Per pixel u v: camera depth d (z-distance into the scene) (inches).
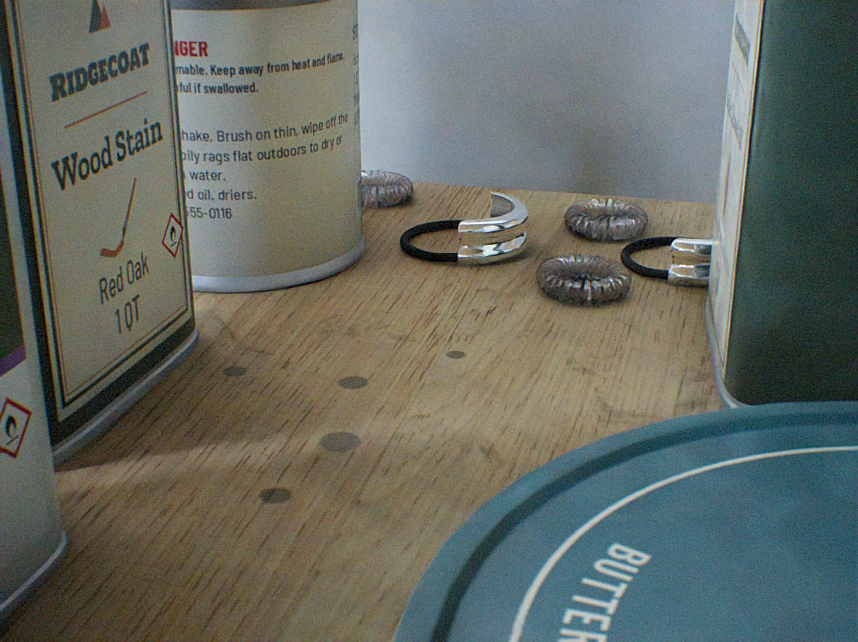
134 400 16.83
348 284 20.90
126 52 15.59
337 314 19.72
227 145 19.55
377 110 33.31
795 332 15.75
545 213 24.37
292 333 19.04
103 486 14.90
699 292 20.63
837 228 15.16
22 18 13.52
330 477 15.11
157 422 16.38
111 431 16.15
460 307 20.00
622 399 17.05
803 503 9.13
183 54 19.03
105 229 15.62
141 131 16.17
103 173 15.42
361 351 18.45
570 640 7.66
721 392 16.89
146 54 16.06
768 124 14.96
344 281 21.02
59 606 12.73
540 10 31.30
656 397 17.11
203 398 17.02
